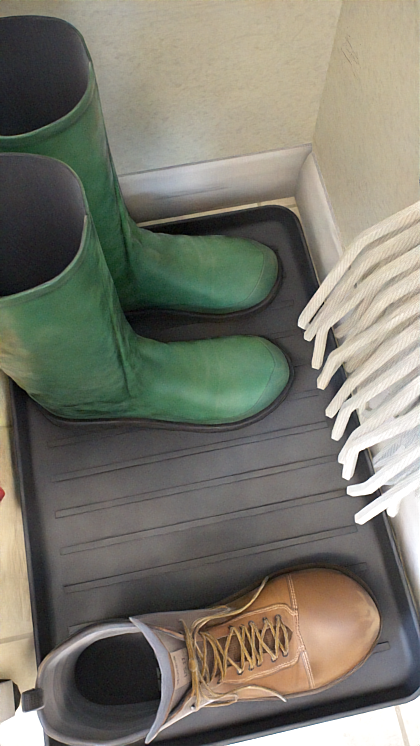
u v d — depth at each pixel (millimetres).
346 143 647
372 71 550
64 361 490
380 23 516
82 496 695
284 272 791
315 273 765
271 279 741
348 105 621
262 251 739
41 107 537
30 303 391
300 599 593
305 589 600
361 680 632
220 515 686
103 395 602
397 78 504
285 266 797
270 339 732
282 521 687
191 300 727
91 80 436
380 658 639
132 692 588
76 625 647
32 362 481
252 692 557
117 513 689
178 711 448
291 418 727
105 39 573
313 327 473
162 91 644
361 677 633
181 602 655
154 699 585
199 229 804
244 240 749
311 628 582
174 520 687
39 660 613
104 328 484
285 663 568
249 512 687
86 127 446
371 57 546
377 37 527
